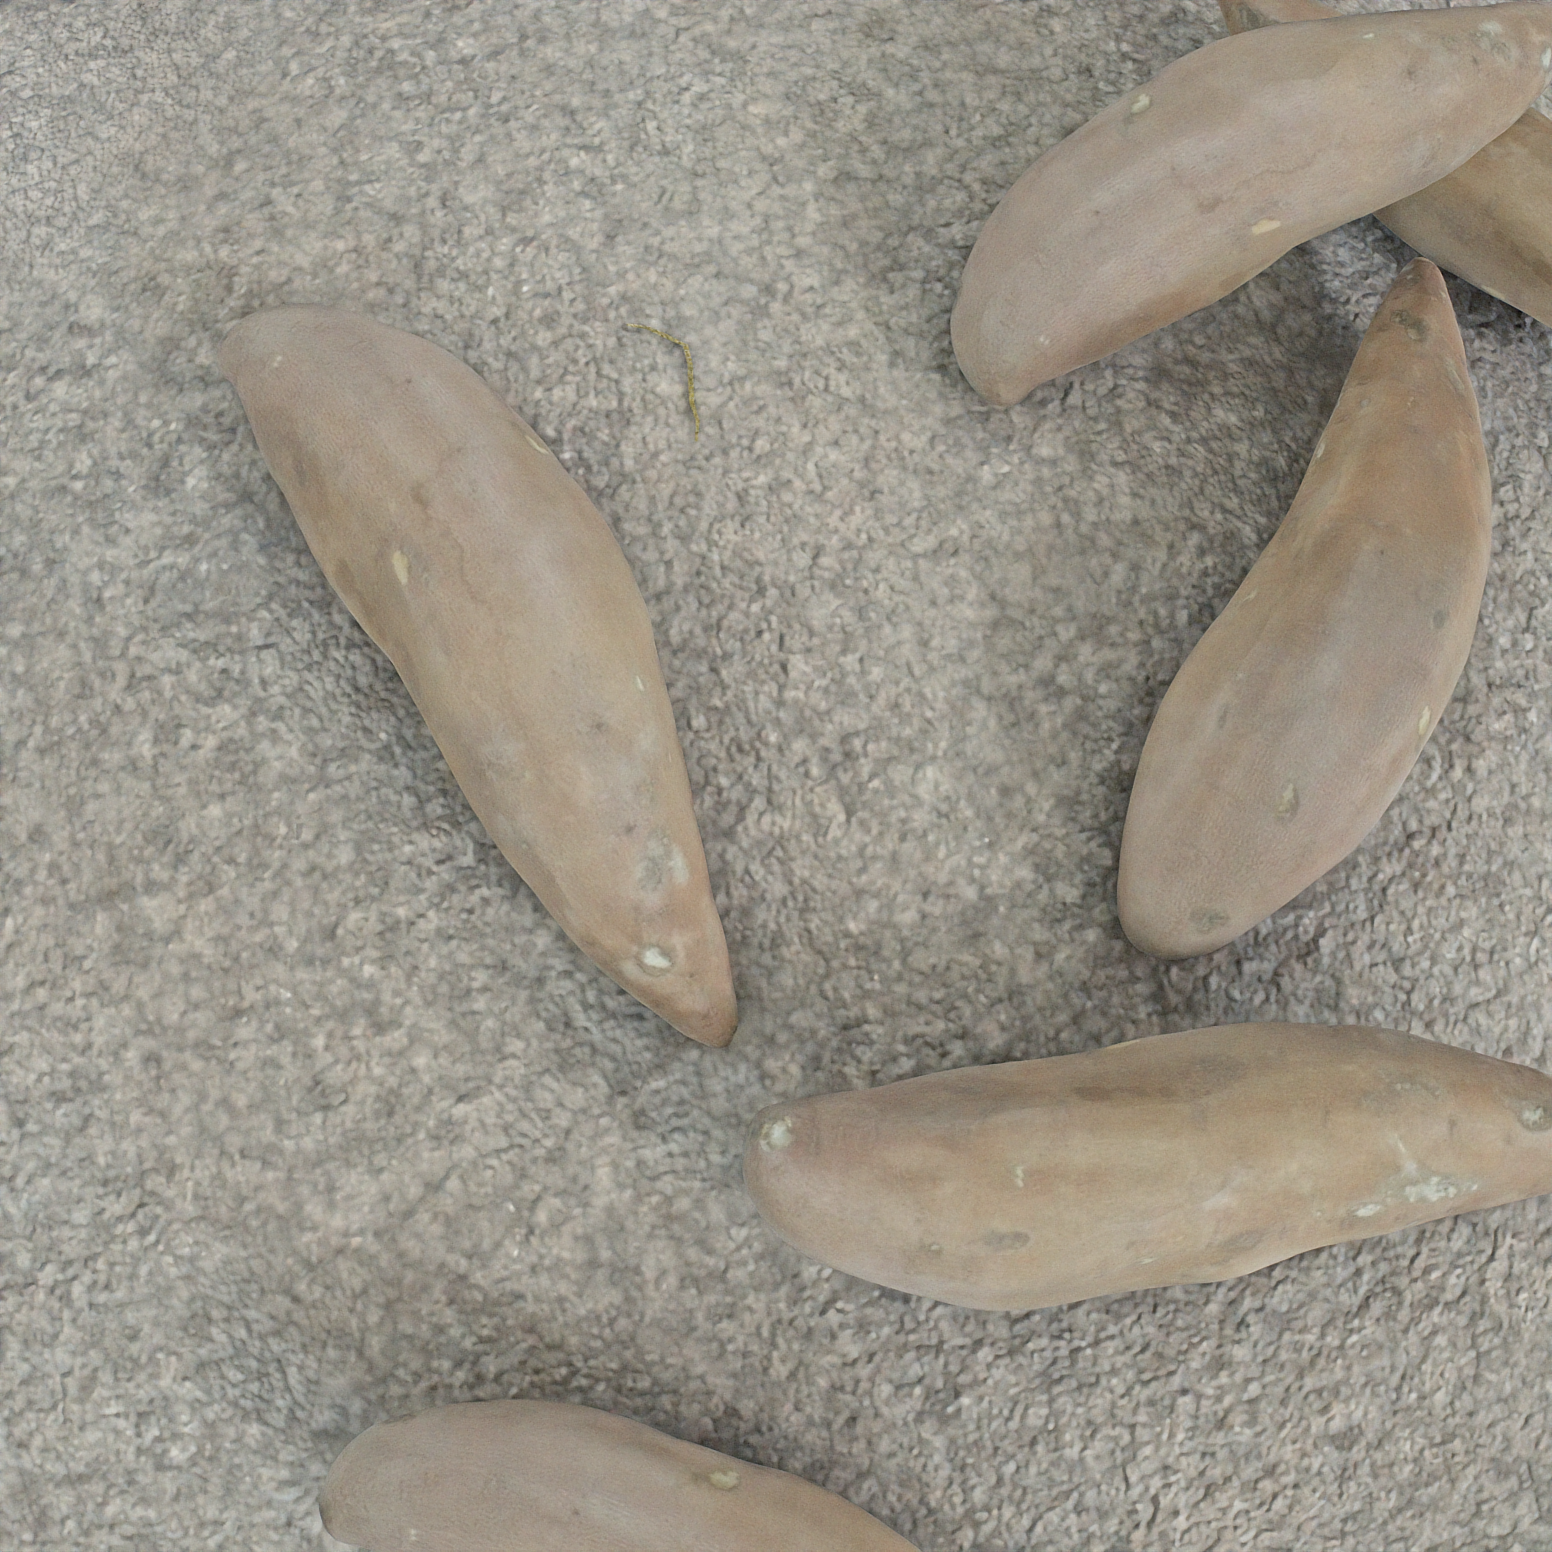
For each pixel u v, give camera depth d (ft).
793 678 1.320
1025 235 1.276
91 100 1.414
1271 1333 1.217
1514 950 1.309
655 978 1.173
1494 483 1.417
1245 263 1.291
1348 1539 1.178
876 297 1.411
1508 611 1.386
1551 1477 1.198
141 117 1.411
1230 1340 1.214
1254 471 1.398
